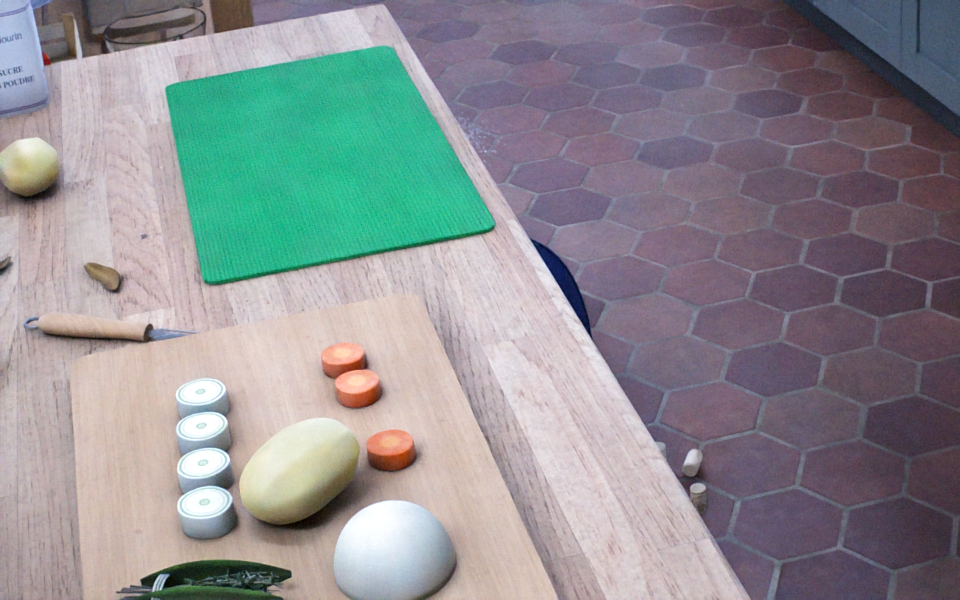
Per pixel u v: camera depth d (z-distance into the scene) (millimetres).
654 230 3339
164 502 1041
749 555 2412
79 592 1002
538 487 1058
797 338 2928
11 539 1056
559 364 1186
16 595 1003
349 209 1430
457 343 1224
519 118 3897
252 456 1015
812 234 3264
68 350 1268
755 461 2617
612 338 2988
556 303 1263
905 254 3159
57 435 1162
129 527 1020
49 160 1505
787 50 4132
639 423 1111
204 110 1663
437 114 1605
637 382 2853
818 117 3758
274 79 1719
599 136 3766
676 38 4267
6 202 1524
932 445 2604
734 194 3451
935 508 2463
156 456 1087
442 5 4652
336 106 1637
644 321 3030
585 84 4045
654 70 4086
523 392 1158
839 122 3725
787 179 3489
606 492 1047
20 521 1073
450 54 4306
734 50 4160
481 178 1469
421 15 4595
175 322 1291
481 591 937
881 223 3278
